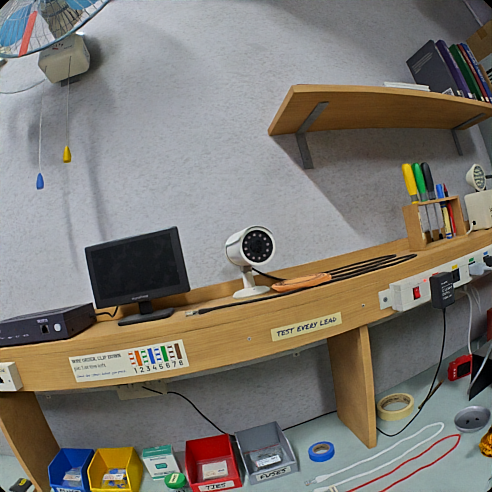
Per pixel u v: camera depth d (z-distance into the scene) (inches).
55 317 16.54
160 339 17.21
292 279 22.27
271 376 26.75
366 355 19.51
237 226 26.97
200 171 26.72
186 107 26.81
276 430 24.01
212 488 17.97
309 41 29.29
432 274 18.71
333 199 28.45
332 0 30.50
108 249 20.09
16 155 23.89
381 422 22.65
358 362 20.26
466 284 28.06
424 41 32.74
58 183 24.64
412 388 26.46
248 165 27.39
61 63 21.47
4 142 23.63
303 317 18.54
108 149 25.54
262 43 28.38
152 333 17.15
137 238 20.34
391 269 19.65
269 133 27.34
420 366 29.32
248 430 23.57
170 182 26.29
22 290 23.55
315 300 18.73
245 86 27.78
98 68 25.59
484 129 32.02
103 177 25.38
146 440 24.58
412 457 16.17
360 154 29.22
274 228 27.45
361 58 30.25
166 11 26.97
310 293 18.68
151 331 17.15
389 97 21.63
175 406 25.28
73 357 16.23
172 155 26.42
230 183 27.07
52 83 24.71
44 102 24.53
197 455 22.77
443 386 24.13
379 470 16.26
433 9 34.51
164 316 19.44
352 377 21.63
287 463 19.03
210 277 26.41
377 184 29.33
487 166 32.86
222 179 26.98
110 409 24.28
